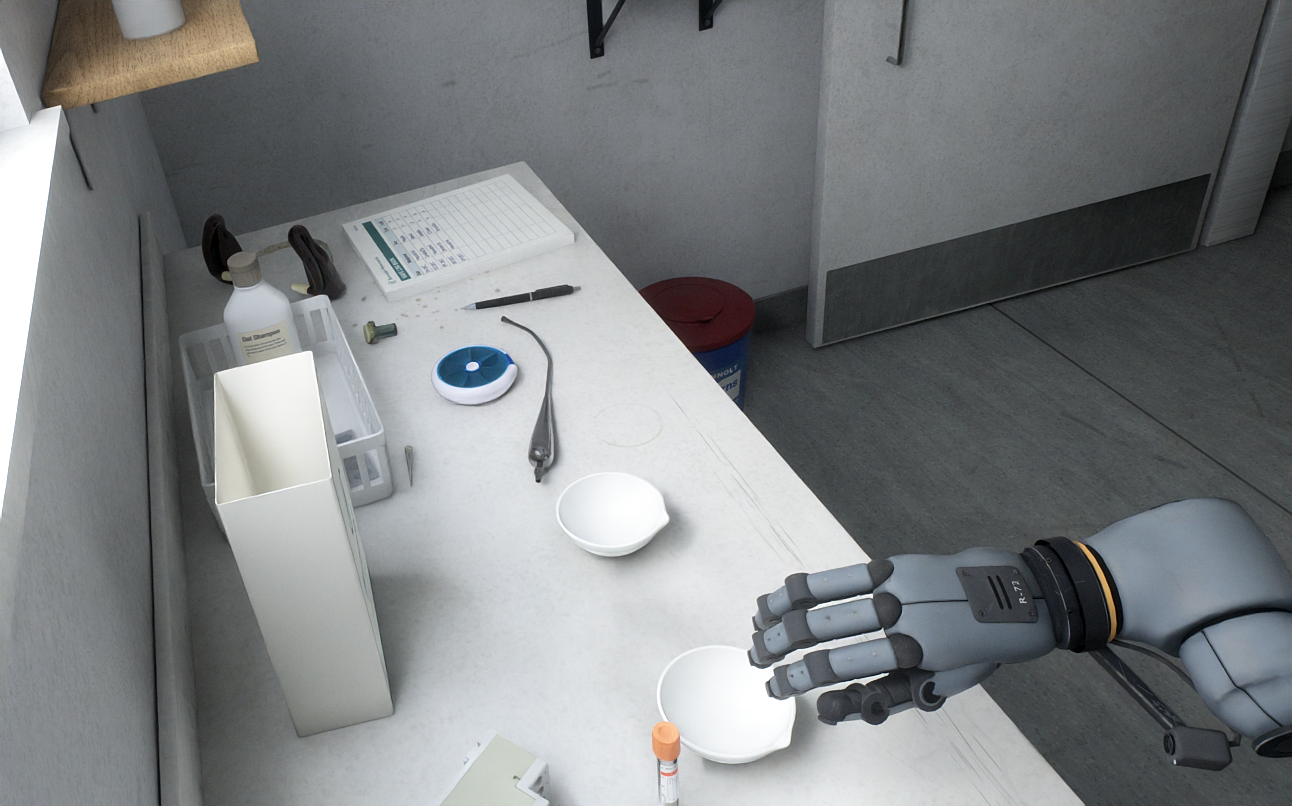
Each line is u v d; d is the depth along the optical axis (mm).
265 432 815
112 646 673
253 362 1100
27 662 503
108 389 893
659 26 2161
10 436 489
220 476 696
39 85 954
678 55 2204
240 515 662
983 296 2515
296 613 714
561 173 2288
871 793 673
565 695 774
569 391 1070
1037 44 2184
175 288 1405
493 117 2187
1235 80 2320
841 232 2344
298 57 2036
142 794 650
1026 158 2329
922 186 2318
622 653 795
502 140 2218
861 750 698
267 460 829
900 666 593
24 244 664
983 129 2269
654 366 1079
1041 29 2167
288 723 797
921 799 664
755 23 2204
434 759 749
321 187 2185
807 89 2311
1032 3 2133
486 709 776
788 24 2221
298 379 793
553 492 953
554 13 2100
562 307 1200
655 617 817
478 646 825
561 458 988
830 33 2100
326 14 2005
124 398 959
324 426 710
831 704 591
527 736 751
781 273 2558
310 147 2135
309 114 2099
